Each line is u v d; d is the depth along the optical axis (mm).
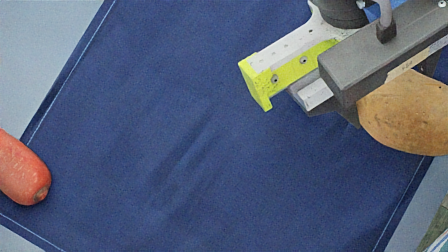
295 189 1017
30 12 1038
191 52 1036
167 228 1007
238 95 1030
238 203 1013
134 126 1022
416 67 1040
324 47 871
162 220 1009
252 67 863
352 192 1018
